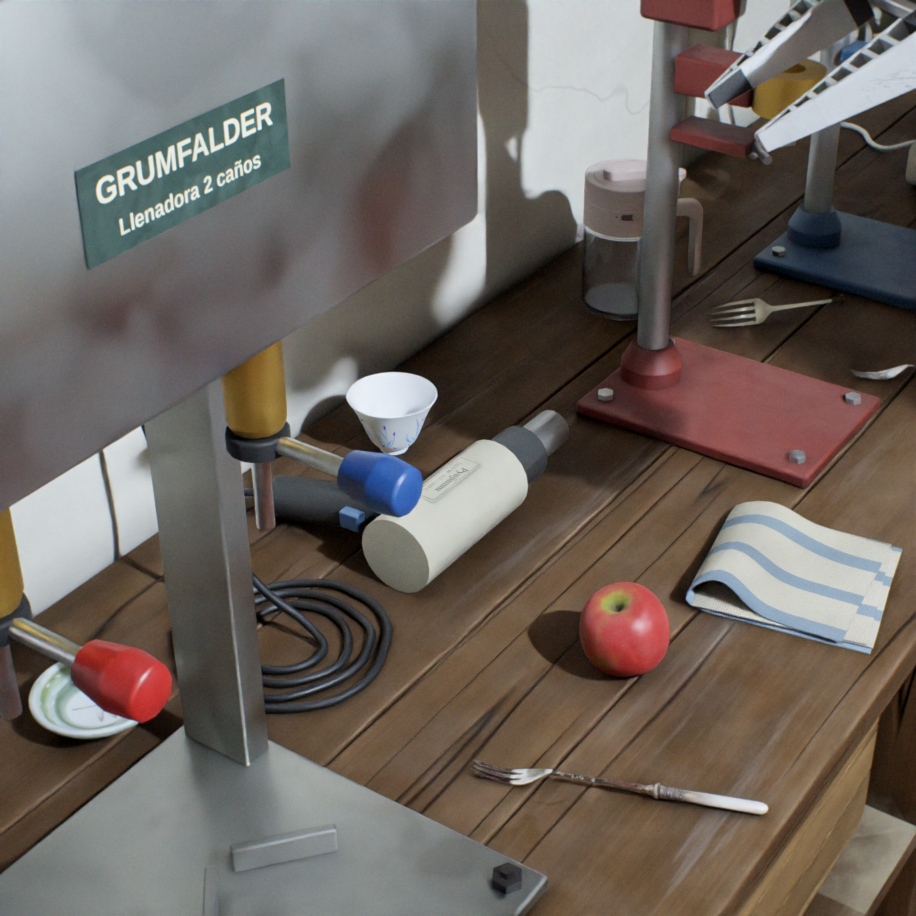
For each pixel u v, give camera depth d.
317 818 1.133
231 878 1.087
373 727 1.227
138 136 0.638
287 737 1.218
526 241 1.838
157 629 1.325
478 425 1.585
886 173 2.094
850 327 1.750
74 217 0.622
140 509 1.419
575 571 1.389
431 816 1.151
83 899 1.072
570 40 1.787
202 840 1.116
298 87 0.709
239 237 0.706
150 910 1.064
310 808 1.141
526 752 1.205
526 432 1.463
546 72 1.765
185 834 1.120
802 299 1.804
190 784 1.160
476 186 0.853
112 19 0.608
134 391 0.680
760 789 1.172
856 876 1.662
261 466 0.867
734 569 1.341
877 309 1.784
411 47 0.769
